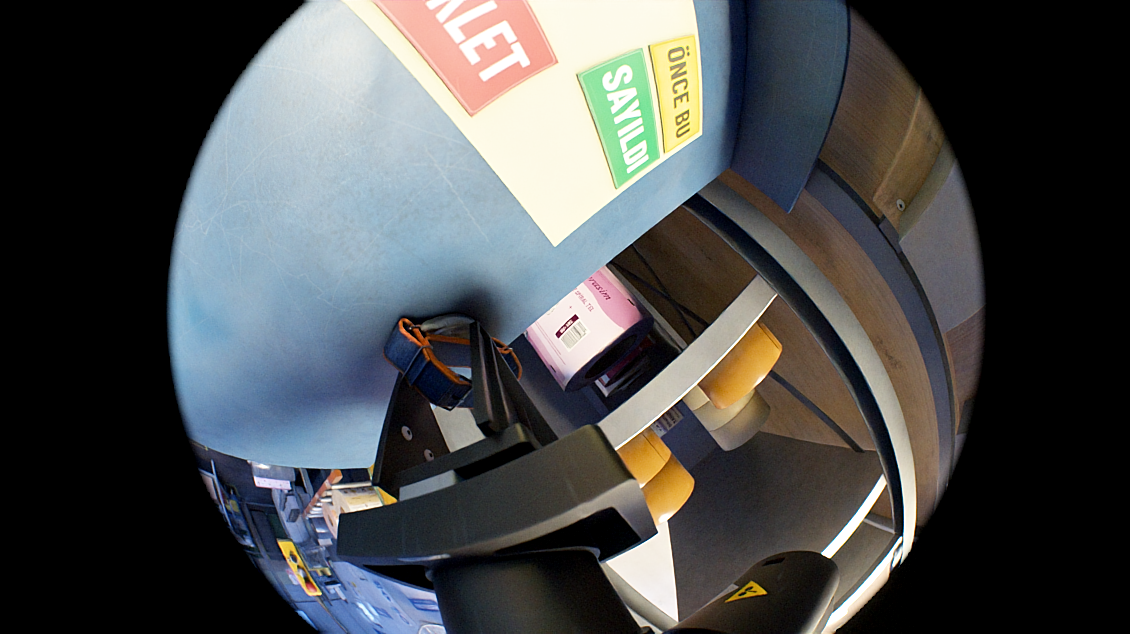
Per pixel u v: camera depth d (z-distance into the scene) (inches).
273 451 2.60
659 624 4.52
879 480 3.42
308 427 3.57
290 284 1.98
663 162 5.35
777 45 2.14
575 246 5.91
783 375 17.22
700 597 6.81
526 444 2.50
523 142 3.16
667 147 4.86
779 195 6.24
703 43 2.73
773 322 15.08
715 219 10.11
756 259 9.08
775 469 14.42
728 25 2.30
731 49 2.99
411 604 28.20
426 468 2.34
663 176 5.78
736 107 4.92
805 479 9.94
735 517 13.01
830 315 6.19
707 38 2.62
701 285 22.30
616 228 6.36
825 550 3.38
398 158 2.23
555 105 2.92
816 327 7.46
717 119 5.00
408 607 27.35
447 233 3.57
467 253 4.13
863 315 6.74
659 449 9.29
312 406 3.42
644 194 5.93
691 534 15.12
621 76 2.89
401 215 2.82
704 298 23.46
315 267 2.22
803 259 7.09
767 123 4.62
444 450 4.08
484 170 3.18
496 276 5.02
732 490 17.23
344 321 3.14
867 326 6.64
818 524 5.46
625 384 29.91
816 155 3.87
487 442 2.54
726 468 22.43
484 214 3.77
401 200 2.67
